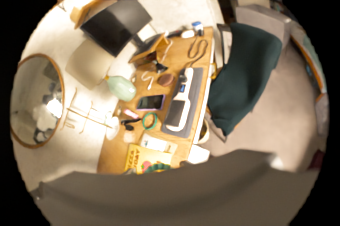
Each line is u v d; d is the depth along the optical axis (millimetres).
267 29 435
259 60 309
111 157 458
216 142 919
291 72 568
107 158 474
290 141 474
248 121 819
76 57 217
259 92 392
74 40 274
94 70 291
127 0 308
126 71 651
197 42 469
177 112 323
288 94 589
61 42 207
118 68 592
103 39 332
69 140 372
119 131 493
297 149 381
